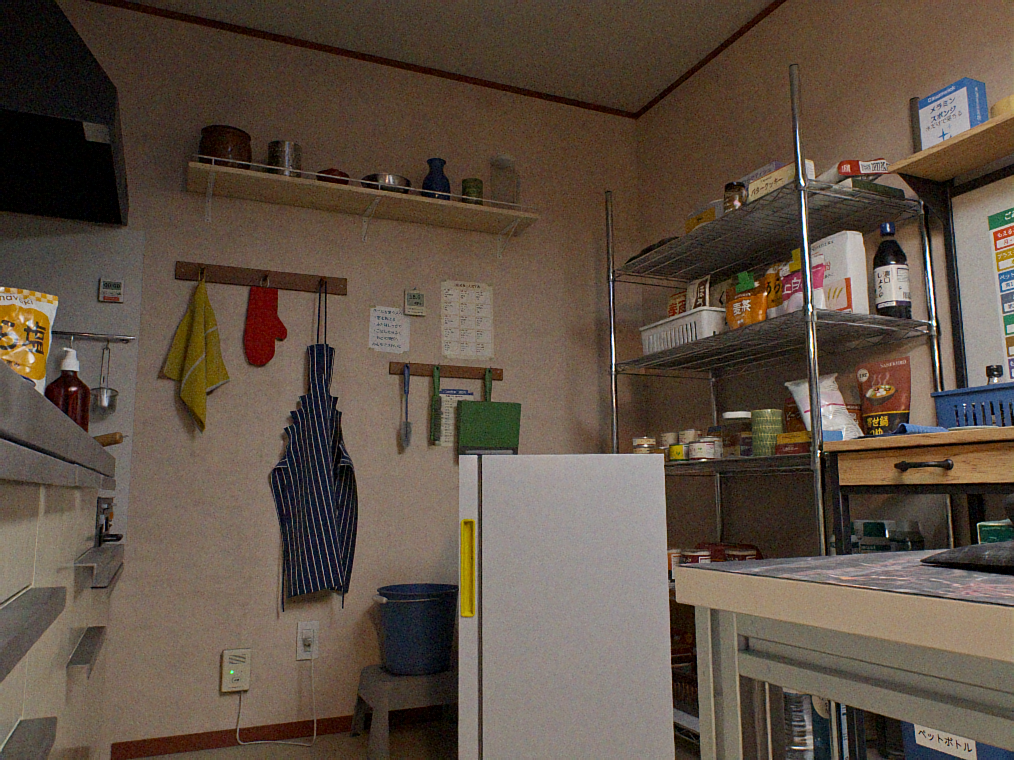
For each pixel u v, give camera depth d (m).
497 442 2.857
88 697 1.747
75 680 1.422
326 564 2.519
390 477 2.752
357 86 2.898
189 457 2.500
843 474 1.679
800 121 1.884
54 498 0.988
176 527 2.457
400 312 2.847
